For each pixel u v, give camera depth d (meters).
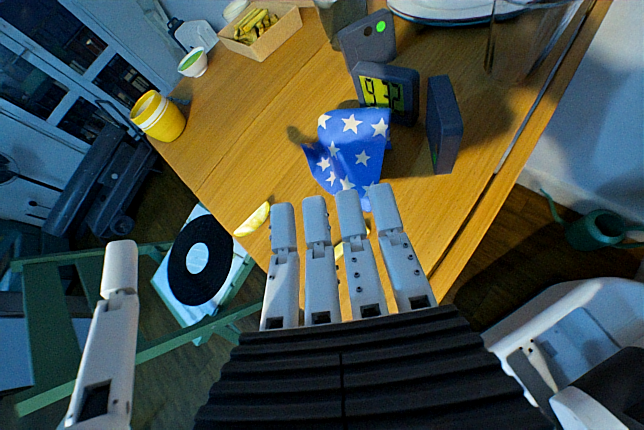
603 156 0.535
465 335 0.054
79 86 1.718
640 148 0.455
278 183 0.321
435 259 0.216
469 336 0.054
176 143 0.474
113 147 1.516
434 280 0.232
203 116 0.469
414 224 0.235
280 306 0.099
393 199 0.126
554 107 0.239
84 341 1.130
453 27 0.308
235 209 0.334
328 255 0.117
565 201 0.731
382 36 0.288
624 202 0.583
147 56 1.934
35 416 1.450
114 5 1.578
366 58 0.312
